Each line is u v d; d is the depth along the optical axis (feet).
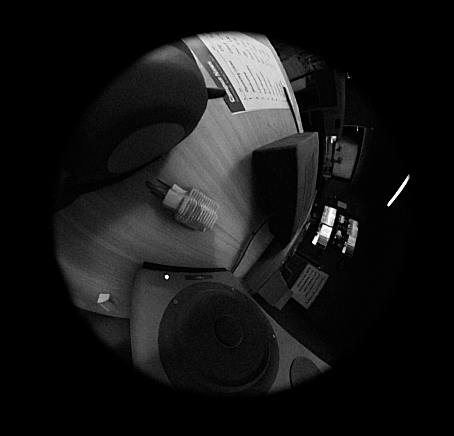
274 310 1.981
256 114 0.303
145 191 0.204
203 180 0.310
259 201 0.555
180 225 0.316
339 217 4.238
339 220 4.155
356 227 3.014
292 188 0.328
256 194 0.514
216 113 0.221
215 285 0.350
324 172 5.637
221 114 0.232
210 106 0.196
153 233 0.258
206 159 0.285
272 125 0.388
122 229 0.180
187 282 0.295
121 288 0.186
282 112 0.387
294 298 3.585
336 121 0.994
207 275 0.404
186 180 0.274
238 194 0.433
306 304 2.949
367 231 2.357
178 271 0.336
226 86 0.168
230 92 0.191
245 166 0.395
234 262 0.651
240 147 0.340
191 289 0.263
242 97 0.224
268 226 0.772
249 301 0.332
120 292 0.180
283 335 0.167
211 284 0.345
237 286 0.433
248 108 0.265
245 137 0.332
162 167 0.212
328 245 4.129
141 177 0.183
